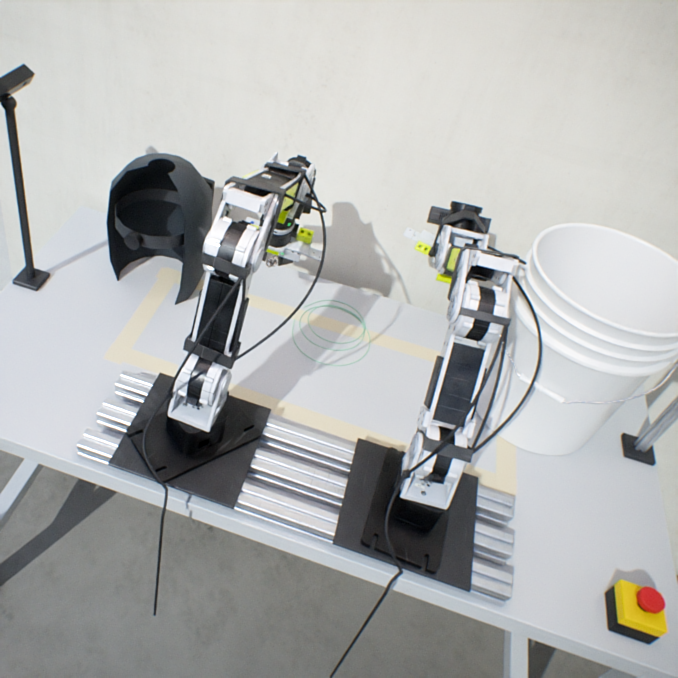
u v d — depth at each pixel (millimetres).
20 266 1982
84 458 1173
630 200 1358
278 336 1464
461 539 1113
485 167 1394
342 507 1126
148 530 1981
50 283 1487
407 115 1366
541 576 1136
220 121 1489
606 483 1297
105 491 2054
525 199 1417
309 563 1975
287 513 1111
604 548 1192
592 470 1315
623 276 1295
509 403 1285
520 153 1355
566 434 1268
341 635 1838
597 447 1359
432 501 1056
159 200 1517
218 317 1034
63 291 1474
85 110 1565
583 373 1148
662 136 1261
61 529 1947
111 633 1761
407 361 1463
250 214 1634
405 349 1489
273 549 1992
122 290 1502
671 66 1180
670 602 1134
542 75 1247
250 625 1824
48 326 1394
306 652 1793
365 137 1422
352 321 1531
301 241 1329
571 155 1330
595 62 1208
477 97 1305
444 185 1446
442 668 1811
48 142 1655
